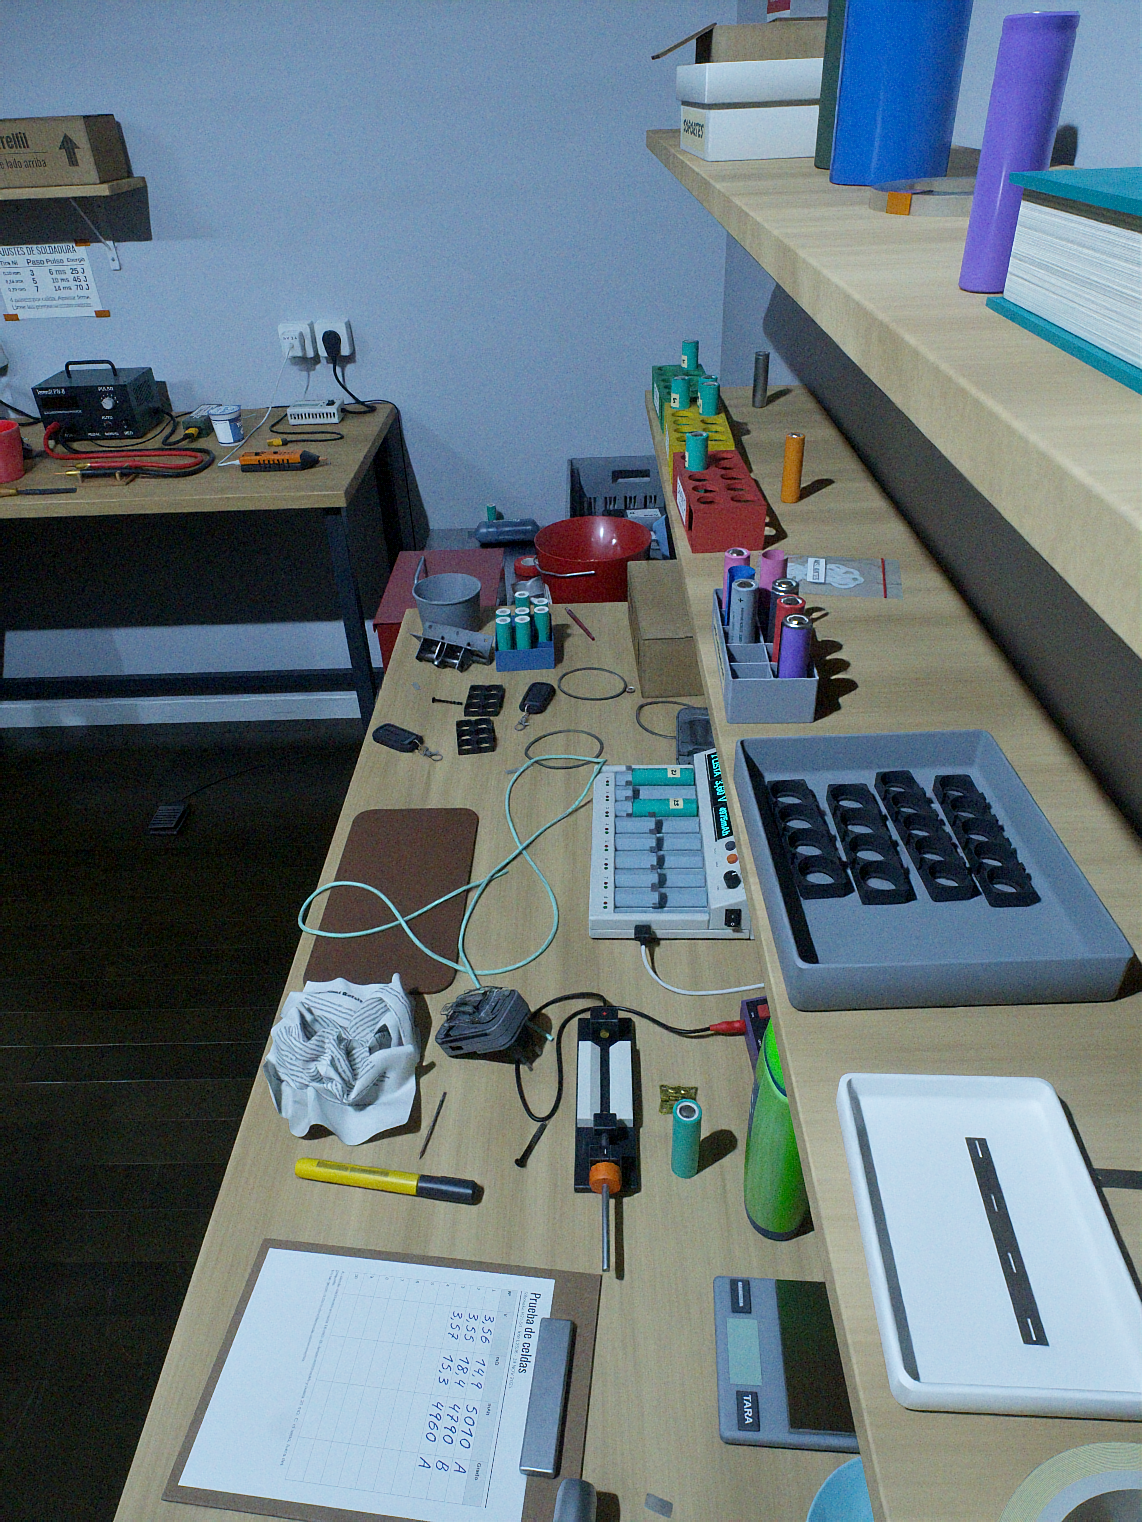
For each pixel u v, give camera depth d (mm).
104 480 1878
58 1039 1864
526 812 1140
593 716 1306
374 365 2242
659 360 2232
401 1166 774
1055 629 652
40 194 1879
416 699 1359
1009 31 255
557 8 1872
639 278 2136
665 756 1223
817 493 1000
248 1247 724
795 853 525
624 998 906
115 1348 1400
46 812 2459
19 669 2700
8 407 2266
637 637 1357
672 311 2173
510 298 2160
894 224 415
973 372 215
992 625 754
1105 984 443
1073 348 223
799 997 447
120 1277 1484
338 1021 892
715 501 981
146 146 2004
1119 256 208
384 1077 817
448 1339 663
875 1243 347
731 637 689
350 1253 714
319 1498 591
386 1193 755
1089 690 609
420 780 1201
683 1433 615
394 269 2129
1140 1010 446
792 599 647
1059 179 232
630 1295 685
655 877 1002
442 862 1066
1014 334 243
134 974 1994
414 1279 697
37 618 2611
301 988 931
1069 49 253
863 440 1093
